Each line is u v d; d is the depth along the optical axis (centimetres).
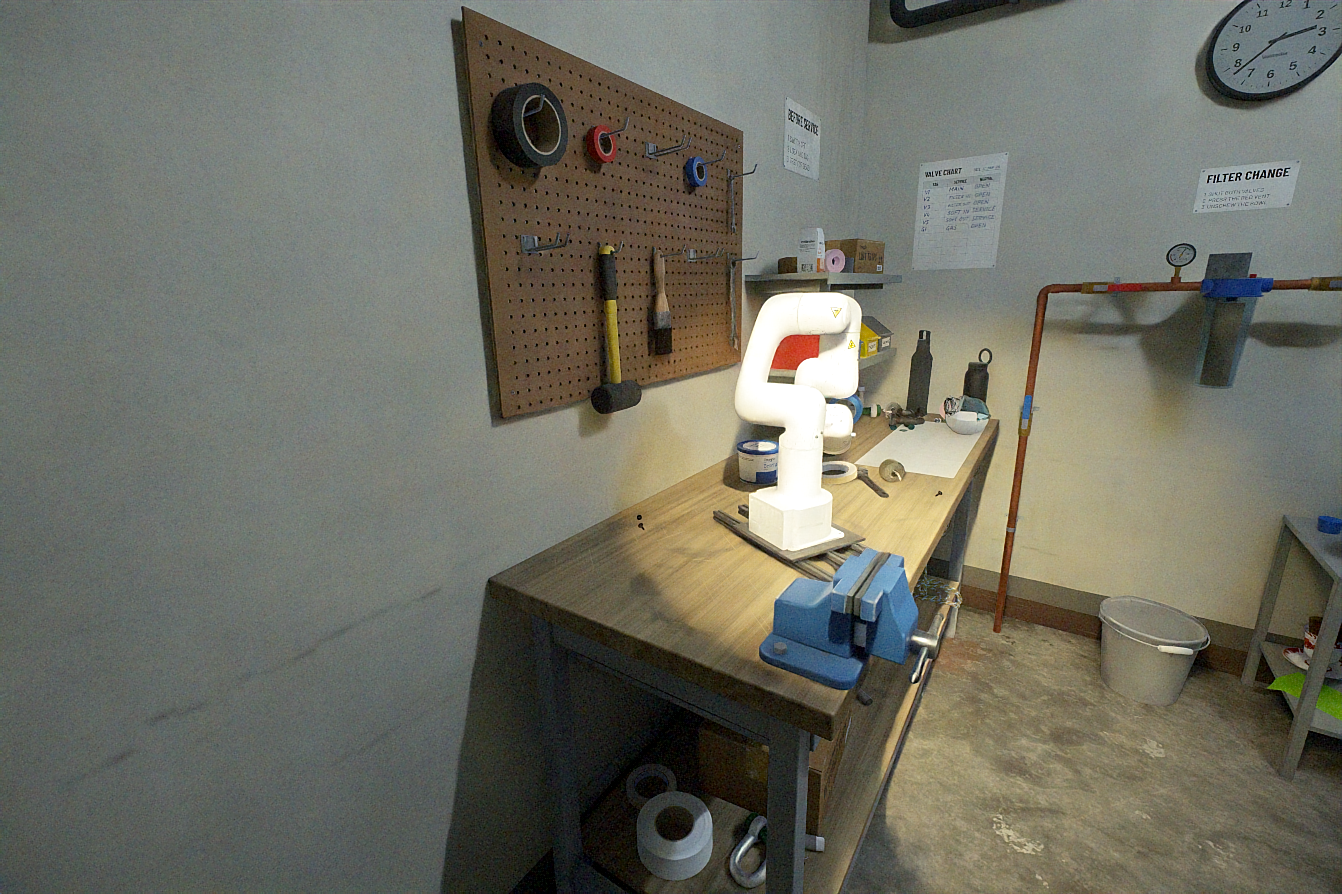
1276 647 189.8
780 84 168.7
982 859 140.1
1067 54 192.4
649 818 119.4
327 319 74.0
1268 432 184.8
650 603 91.4
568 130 100.5
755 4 151.5
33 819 57.2
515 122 85.1
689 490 142.4
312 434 74.2
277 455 71.2
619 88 109.7
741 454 145.3
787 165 178.7
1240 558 195.5
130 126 56.7
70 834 59.6
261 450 69.7
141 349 59.5
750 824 118.6
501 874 113.3
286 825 77.7
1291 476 184.1
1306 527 175.1
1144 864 138.0
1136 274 194.7
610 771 140.2
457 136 85.8
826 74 195.3
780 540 103.1
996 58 203.3
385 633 86.2
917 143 222.7
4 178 50.6
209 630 67.6
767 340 111.3
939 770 166.0
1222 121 175.6
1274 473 186.1
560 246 93.6
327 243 72.9
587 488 120.1
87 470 57.3
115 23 55.0
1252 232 177.1
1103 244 197.8
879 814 152.6
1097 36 187.2
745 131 155.4
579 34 102.9
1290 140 168.7
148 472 61.2
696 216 136.7
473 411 94.3
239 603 69.8
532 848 120.0
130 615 61.4
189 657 66.3
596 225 109.2
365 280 77.3
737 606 90.0
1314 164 167.1
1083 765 166.6
